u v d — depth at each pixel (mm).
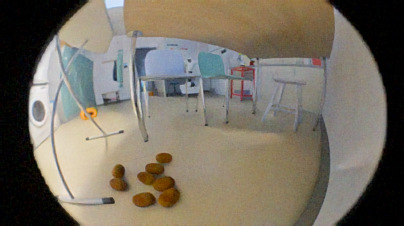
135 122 834
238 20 270
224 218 148
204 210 178
